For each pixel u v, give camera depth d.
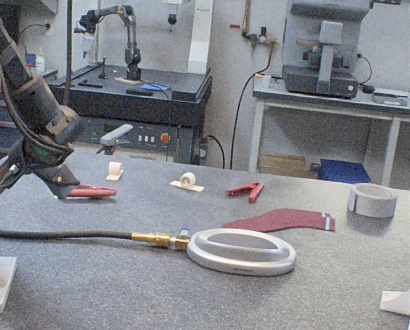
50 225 1.144
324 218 1.310
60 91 3.232
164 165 1.582
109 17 4.190
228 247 1.030
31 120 0.860
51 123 0.873
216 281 0.998
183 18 4.153
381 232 1.279
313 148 4.336
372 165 4.336
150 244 1.109
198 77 3.687
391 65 4.130
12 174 0.969
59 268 0.984
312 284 1.021
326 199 1.450
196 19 3.796
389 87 4.173
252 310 0.919
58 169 0.982
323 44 3.529
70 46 1.515
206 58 3.804
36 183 1.355
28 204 1.232
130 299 0.914
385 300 0.973
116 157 1.607
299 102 3.550
